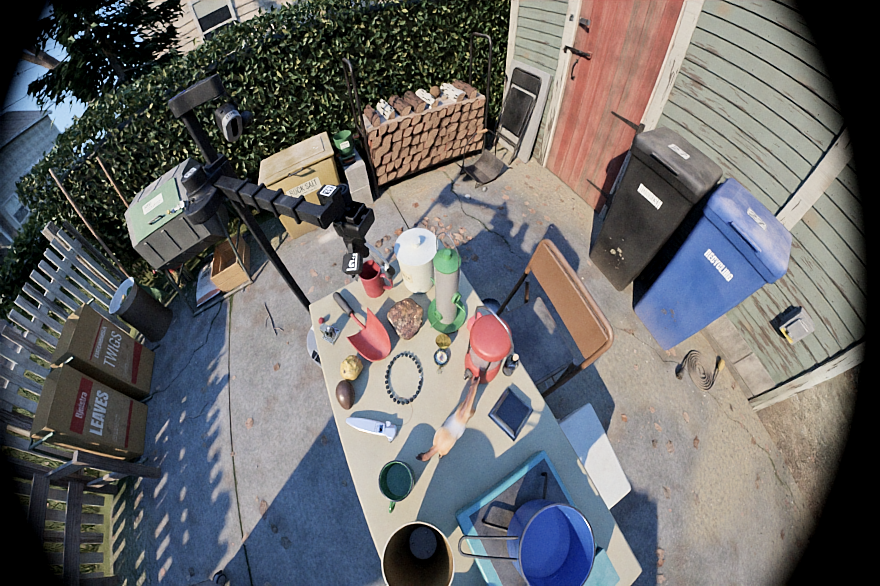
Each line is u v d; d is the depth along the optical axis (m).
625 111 1.428
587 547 0.320
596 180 1.933
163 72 1.147
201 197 0.628
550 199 2.193
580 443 0.886
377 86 2.174
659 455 1.017
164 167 1.611
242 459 1.216
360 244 0.665
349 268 0.636
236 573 0.871
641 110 1.310
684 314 1.094
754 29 0.487
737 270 0.735
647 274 1.525
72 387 0.790
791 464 0.676
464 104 2.095
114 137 1.201
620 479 0.777
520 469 0.514
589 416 0.937
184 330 1.746
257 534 0.997
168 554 0.857
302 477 1.173
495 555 0.418
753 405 0.958
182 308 1.882
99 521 0.798
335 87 2.007
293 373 1.506
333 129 2.222
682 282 1.060
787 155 0.564
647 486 0.951
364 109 2.051
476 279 1.779
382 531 0.518
